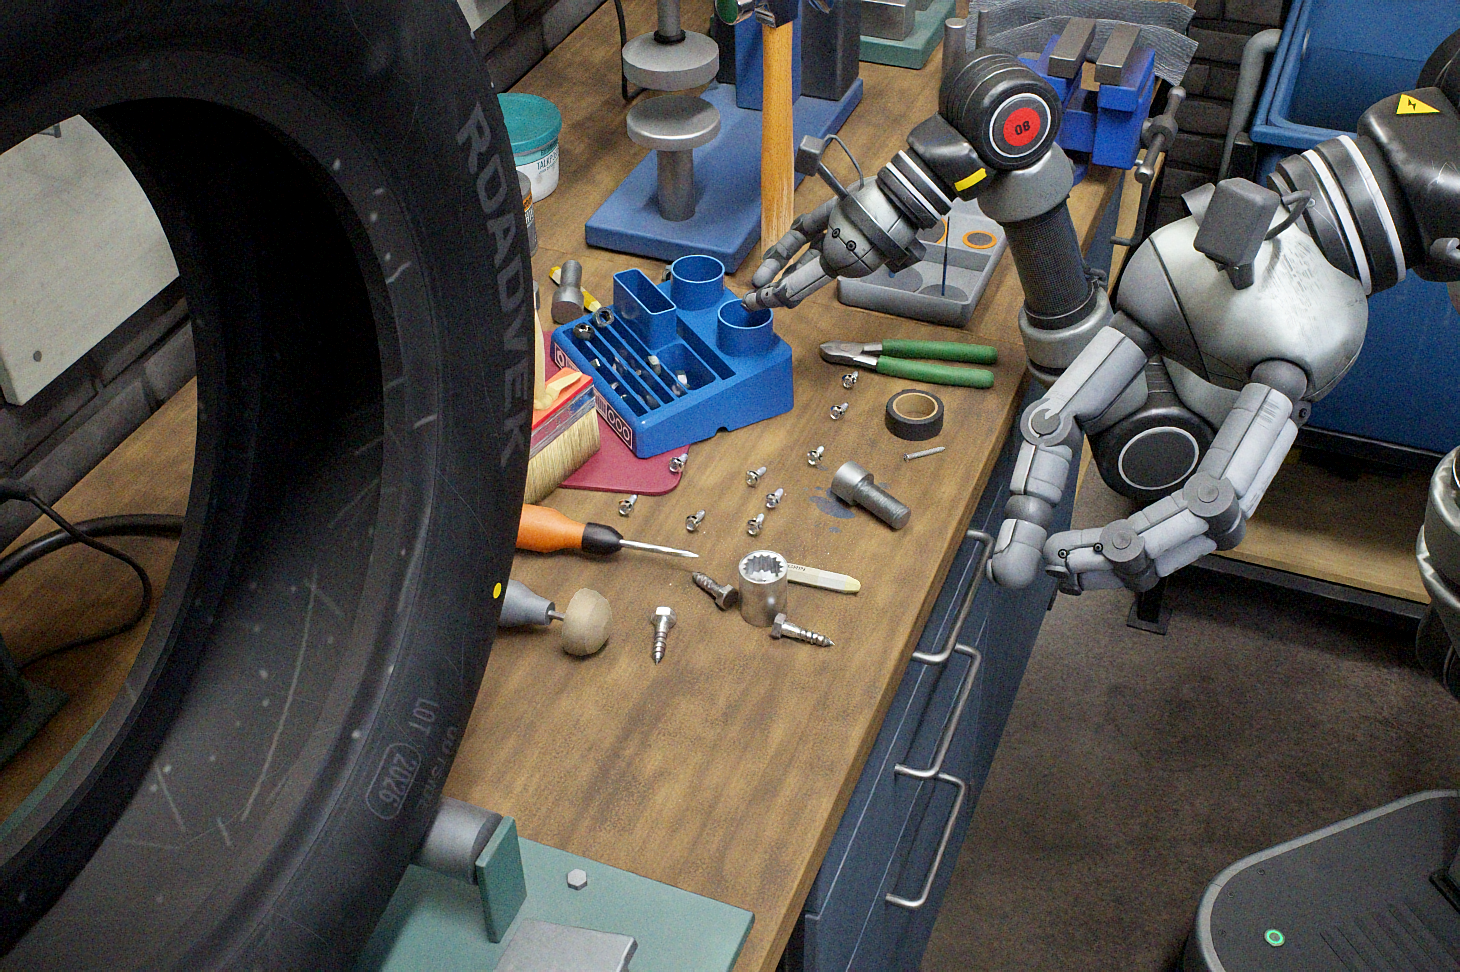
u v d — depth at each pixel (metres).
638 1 2.086
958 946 2.042
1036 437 0.616
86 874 0.931
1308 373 0.581
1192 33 2.526
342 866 0.859
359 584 0.994
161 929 0.910
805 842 1.056
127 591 1.251
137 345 1.406
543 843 1.059
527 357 0.903
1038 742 2.297
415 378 0.854
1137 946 2.037
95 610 1.236
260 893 0.825
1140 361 0.616
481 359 0.870
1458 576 0.730
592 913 1.005
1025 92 1.178
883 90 1.881
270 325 0.982
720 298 1.447
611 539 1.247
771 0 1.334
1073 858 2.142
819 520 1.301
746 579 1.185
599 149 1.783
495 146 0.813
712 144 1.725
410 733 0.896
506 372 0.886
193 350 1.482
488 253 0.837
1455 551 0.722
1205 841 2.160
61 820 0.858
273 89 0.683
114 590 1.252
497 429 0.895
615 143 1.793
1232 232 0.540
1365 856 1.822
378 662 0.887
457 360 0.863
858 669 1.174
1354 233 0.581
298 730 0.977
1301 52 2.213
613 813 1.077
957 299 1.530
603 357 1.420
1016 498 0.613
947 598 1.461
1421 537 0.769
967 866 2.136
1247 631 2.459
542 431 1.284
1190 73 2.567
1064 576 0.593
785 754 1.114
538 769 1.107
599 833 1.065
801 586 1.242
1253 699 2.352
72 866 0.932
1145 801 2.213
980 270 1.571
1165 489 1.407
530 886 1.021
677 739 1.126
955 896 2.100
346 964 0.865
